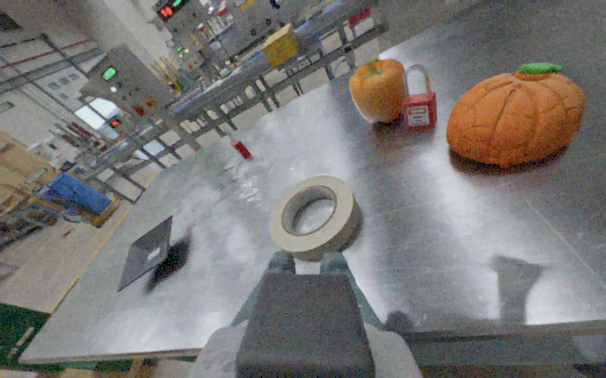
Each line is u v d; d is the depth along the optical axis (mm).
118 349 331
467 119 224
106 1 14467
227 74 1778
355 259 240
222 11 10600
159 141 2429
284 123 583
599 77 239
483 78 325
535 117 191
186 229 469
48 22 13695
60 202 3455
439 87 362
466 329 163
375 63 338
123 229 659
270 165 471
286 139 515
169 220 466
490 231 195
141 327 338
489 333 158
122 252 554
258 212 383
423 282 195
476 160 237
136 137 2197
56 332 456
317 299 65
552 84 192
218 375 63
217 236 396
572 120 186
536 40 323
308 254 256
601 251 155
